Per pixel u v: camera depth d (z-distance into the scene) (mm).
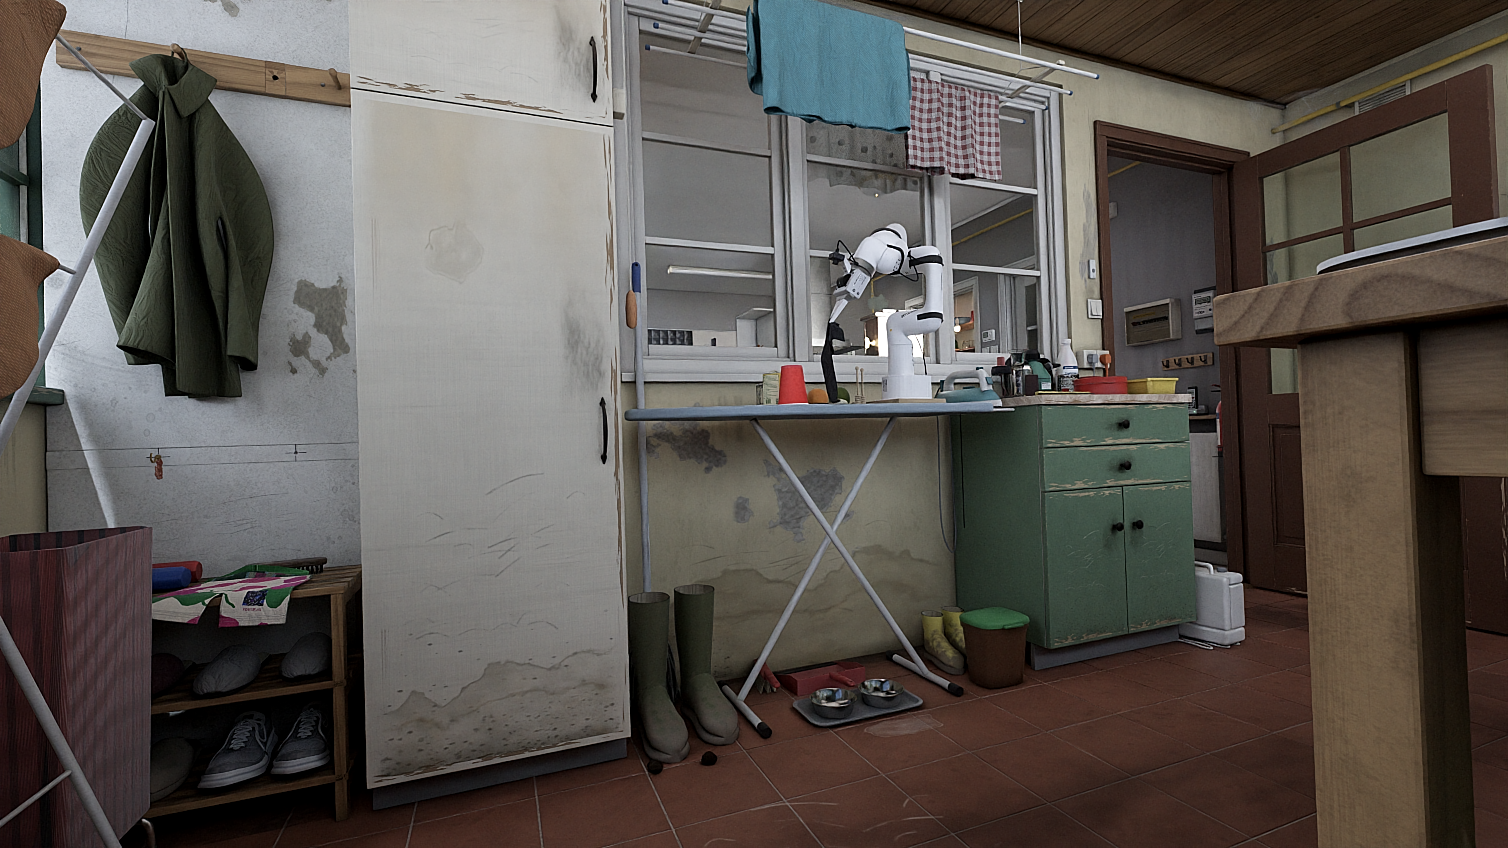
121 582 1115
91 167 1370
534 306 1510
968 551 2419
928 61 2115
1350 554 323
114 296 1413
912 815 1348
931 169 2287
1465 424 289
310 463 1641
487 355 1470
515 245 1497
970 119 2281
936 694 1969
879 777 1502
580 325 1548
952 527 2497
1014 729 1722
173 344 1431
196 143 1484
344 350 1674
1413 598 301
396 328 1403
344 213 1682
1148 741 1633
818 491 2286
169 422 1538
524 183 1508
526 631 1486
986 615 2019
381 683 1376
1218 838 1242
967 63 2585
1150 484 2255
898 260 1863
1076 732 1694
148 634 1201
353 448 1677
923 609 2439
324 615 1645
